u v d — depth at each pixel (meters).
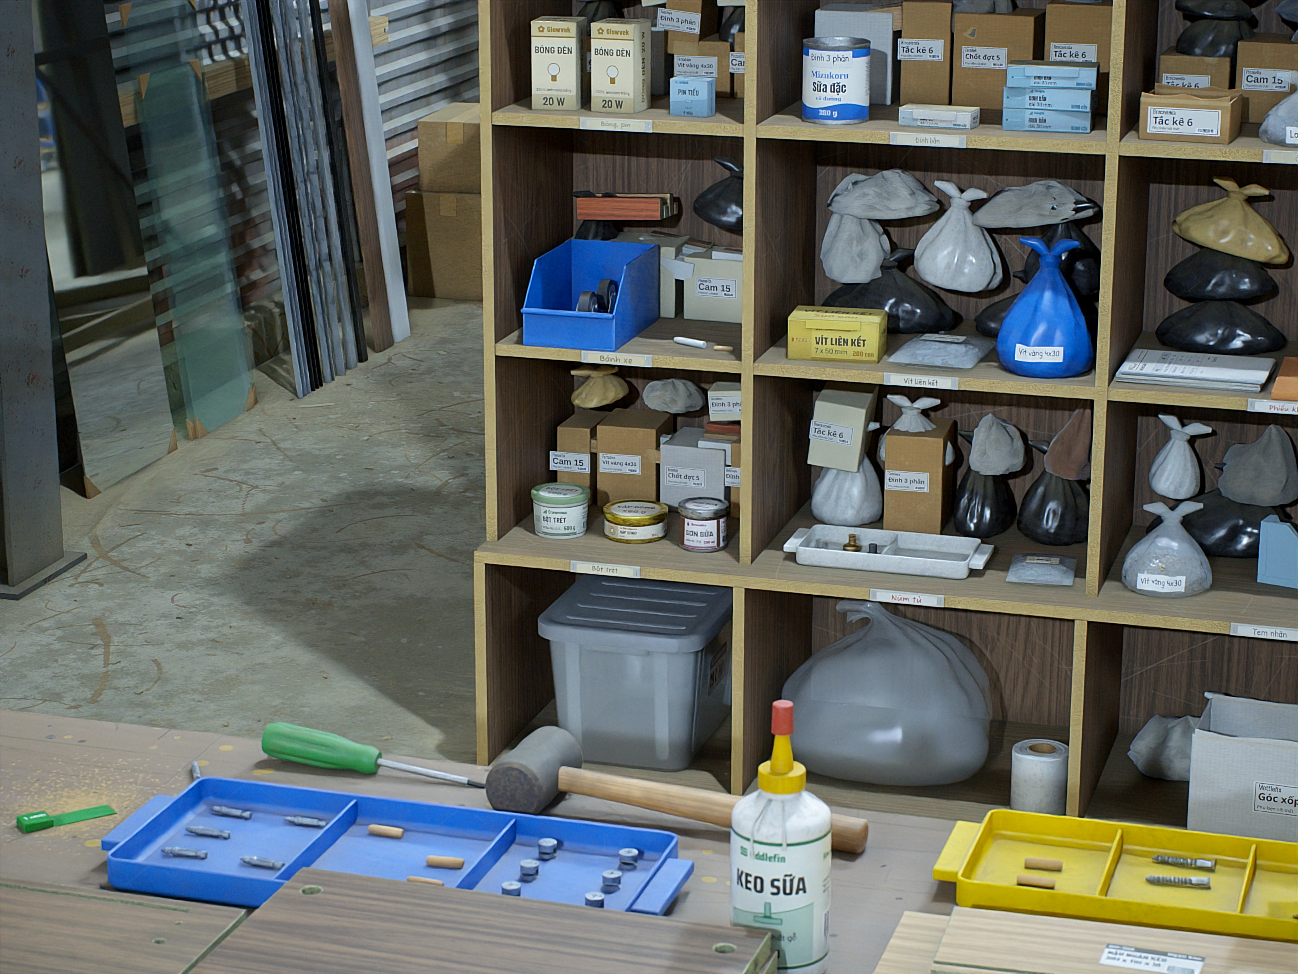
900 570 4.347
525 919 2.028
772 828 2.022
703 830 2.333
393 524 5.909
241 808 2.363
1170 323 4.396
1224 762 4.224
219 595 5.457
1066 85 4.123
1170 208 4.451
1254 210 4.320
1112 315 4.142
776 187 4.356
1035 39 4.316
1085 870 2.244
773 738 4.613
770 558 4.430
